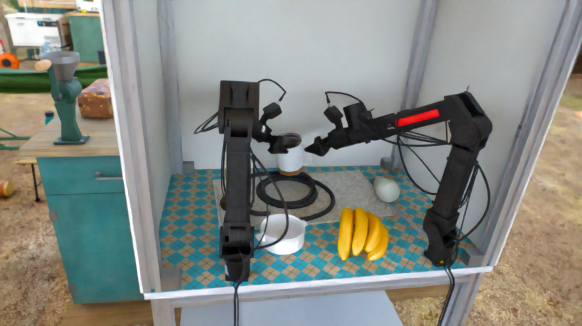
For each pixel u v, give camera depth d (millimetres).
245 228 847
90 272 1591
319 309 1510
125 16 579
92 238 1520
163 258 928
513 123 903
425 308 1846
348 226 975
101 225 1501
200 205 1155
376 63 1307
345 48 1266
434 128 1242
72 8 6224
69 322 1644
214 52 1201
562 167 3514
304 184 1306
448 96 815
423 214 1182
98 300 1663
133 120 653
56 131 1438
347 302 1552
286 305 1294
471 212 1064
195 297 865
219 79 1241
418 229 1097
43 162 1349
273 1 1163
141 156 683
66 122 1319
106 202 1461
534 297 1953
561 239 2445
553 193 3027
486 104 995
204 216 1103
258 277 888
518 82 885
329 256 973
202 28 1163
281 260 948
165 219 1078
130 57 606
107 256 1570
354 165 1475
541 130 808
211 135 1322
